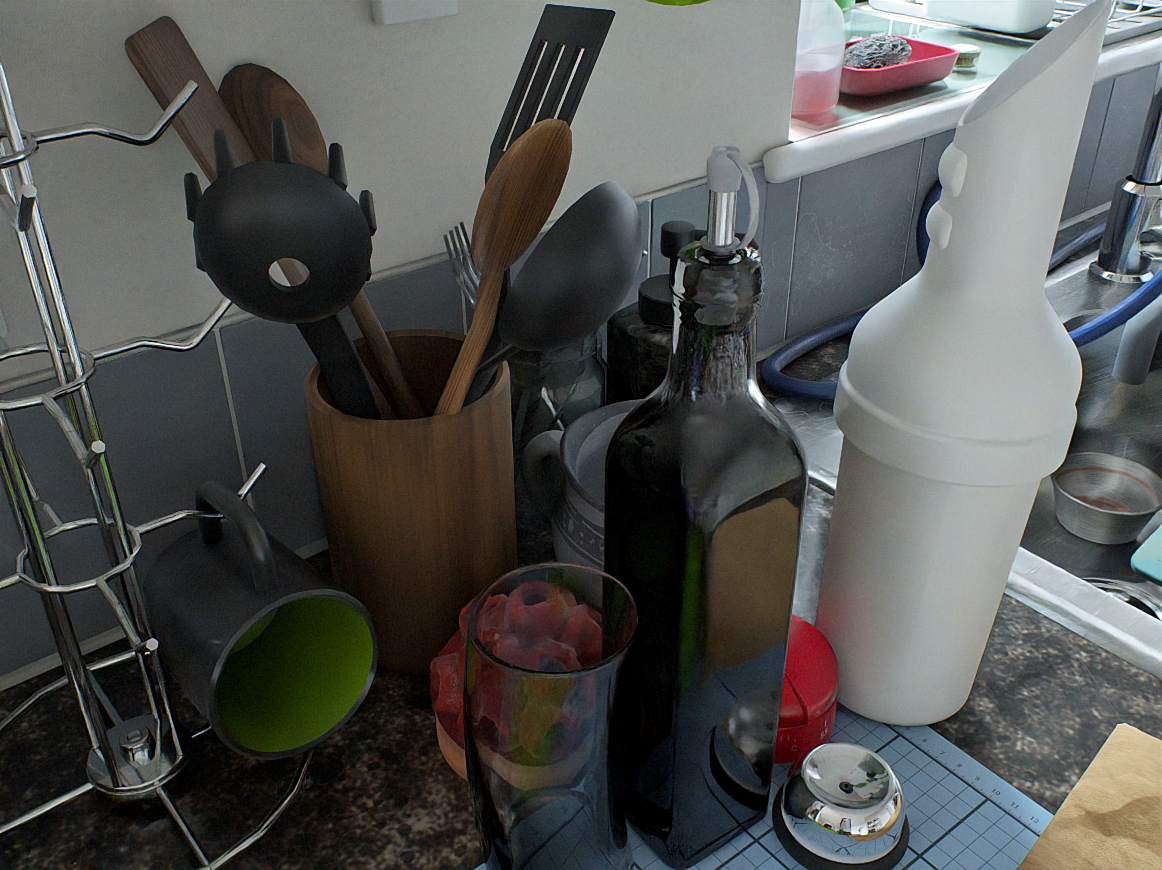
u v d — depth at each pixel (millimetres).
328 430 520
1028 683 579
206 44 524
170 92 471
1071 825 496
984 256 446
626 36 684
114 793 503
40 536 429
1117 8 1205
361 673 521
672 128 740
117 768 497
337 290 412
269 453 630
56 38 482
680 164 758
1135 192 963
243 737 495
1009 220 437
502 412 540
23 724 557
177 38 497
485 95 635
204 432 598
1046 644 605
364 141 598
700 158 769
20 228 332
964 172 441
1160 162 954
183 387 579
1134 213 970
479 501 545
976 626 519
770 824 500
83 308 537
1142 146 956
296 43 552
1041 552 927
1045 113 418
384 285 634
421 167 627
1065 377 457
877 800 471
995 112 424
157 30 481
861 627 527
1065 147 427
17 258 508
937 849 488
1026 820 501
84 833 501
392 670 586
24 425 534
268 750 494
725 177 351
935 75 920
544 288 424
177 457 593
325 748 543
